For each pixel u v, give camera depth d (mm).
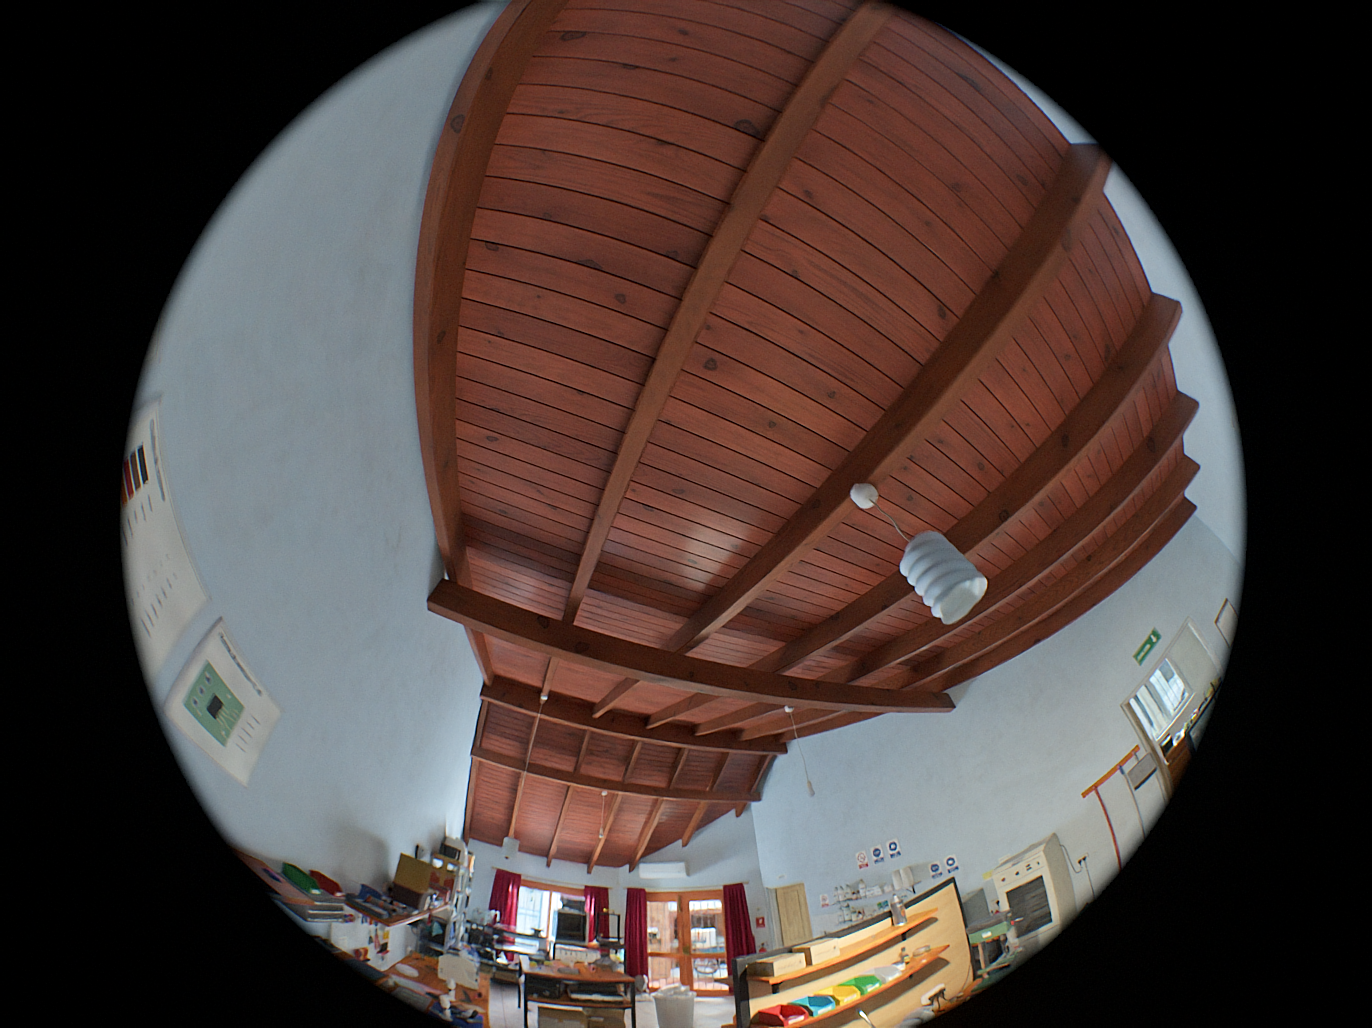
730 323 876
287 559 536
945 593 593
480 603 1760
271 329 299
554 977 1215
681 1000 1292
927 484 1192
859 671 2357
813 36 225
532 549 1729
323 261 342
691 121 477
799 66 316
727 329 890
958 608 651
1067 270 477
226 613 315
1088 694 1389
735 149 526
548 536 1631
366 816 895
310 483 582
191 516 208
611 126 488
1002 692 2230
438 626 1860
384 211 412
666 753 4552
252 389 310
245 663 361
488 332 916
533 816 4012
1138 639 1094
